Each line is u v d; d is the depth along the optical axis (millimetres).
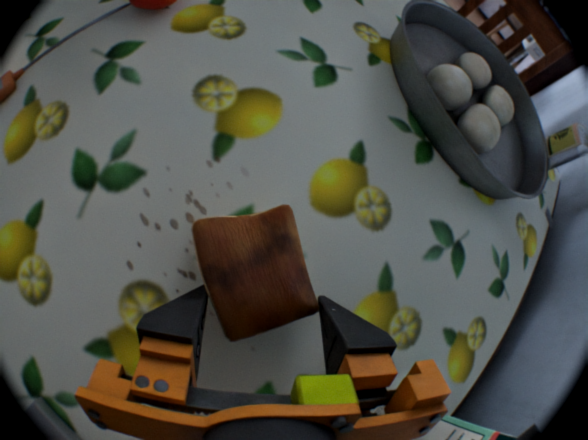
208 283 150
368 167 230
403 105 261
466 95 260
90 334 146
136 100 186
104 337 148
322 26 256
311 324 191
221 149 198
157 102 191
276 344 181
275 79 223
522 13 441
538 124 304
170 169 185
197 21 216
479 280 247
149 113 187
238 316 152
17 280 133
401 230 227
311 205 209
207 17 220
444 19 309
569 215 359
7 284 129
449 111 282
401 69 251
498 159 297
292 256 167
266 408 85
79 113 170
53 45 162
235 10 230
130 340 154
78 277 151
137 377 93
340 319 149
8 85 139
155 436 88
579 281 243
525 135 328
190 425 83
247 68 218
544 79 1170
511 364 251
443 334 221
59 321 139
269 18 239
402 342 208
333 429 91
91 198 164
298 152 215
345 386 99
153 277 168
